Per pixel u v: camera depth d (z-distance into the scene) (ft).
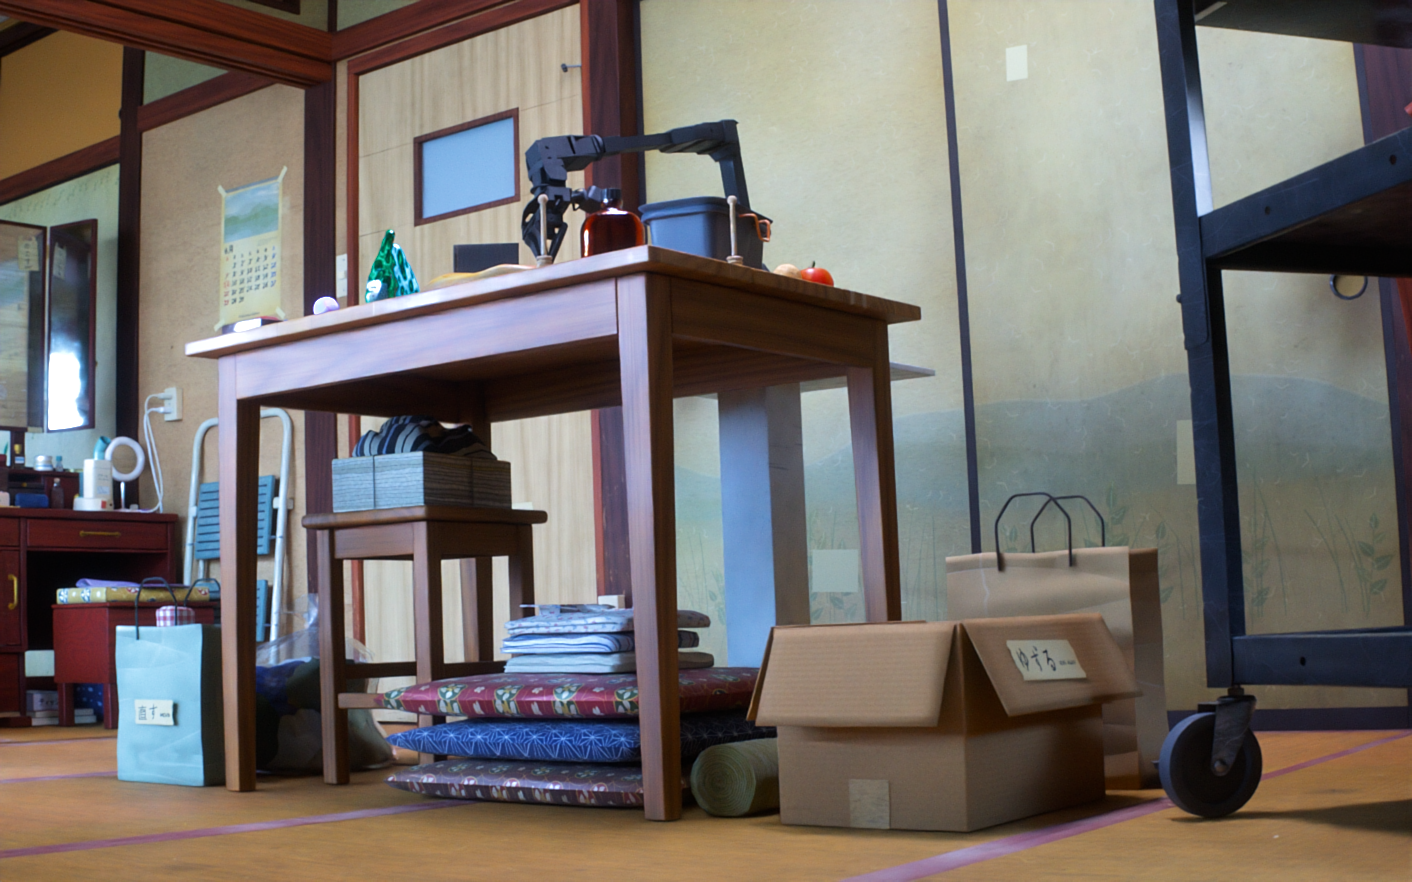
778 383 8.518
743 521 9.542
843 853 5.549
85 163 17.380
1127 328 10.412
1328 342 9.636
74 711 14.999
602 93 13.028
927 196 11.464
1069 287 10.666
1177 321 10.215
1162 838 5.494
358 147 14.808
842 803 6.240
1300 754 8.137
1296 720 9.610
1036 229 10.828
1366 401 9.481
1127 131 10.476
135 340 16.588
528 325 7.211
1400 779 6.769
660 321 6.889
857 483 8.097
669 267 6.819
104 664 14.013
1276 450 9.793
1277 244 6.371
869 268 11.712
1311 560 9.624
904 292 11.533
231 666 8.306
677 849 5.812
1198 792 5.945
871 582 8.031
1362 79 9.571
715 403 12.440
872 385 8.065
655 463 6.783
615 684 7.214
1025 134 10.909
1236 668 5.909
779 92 12.256
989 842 5.607
